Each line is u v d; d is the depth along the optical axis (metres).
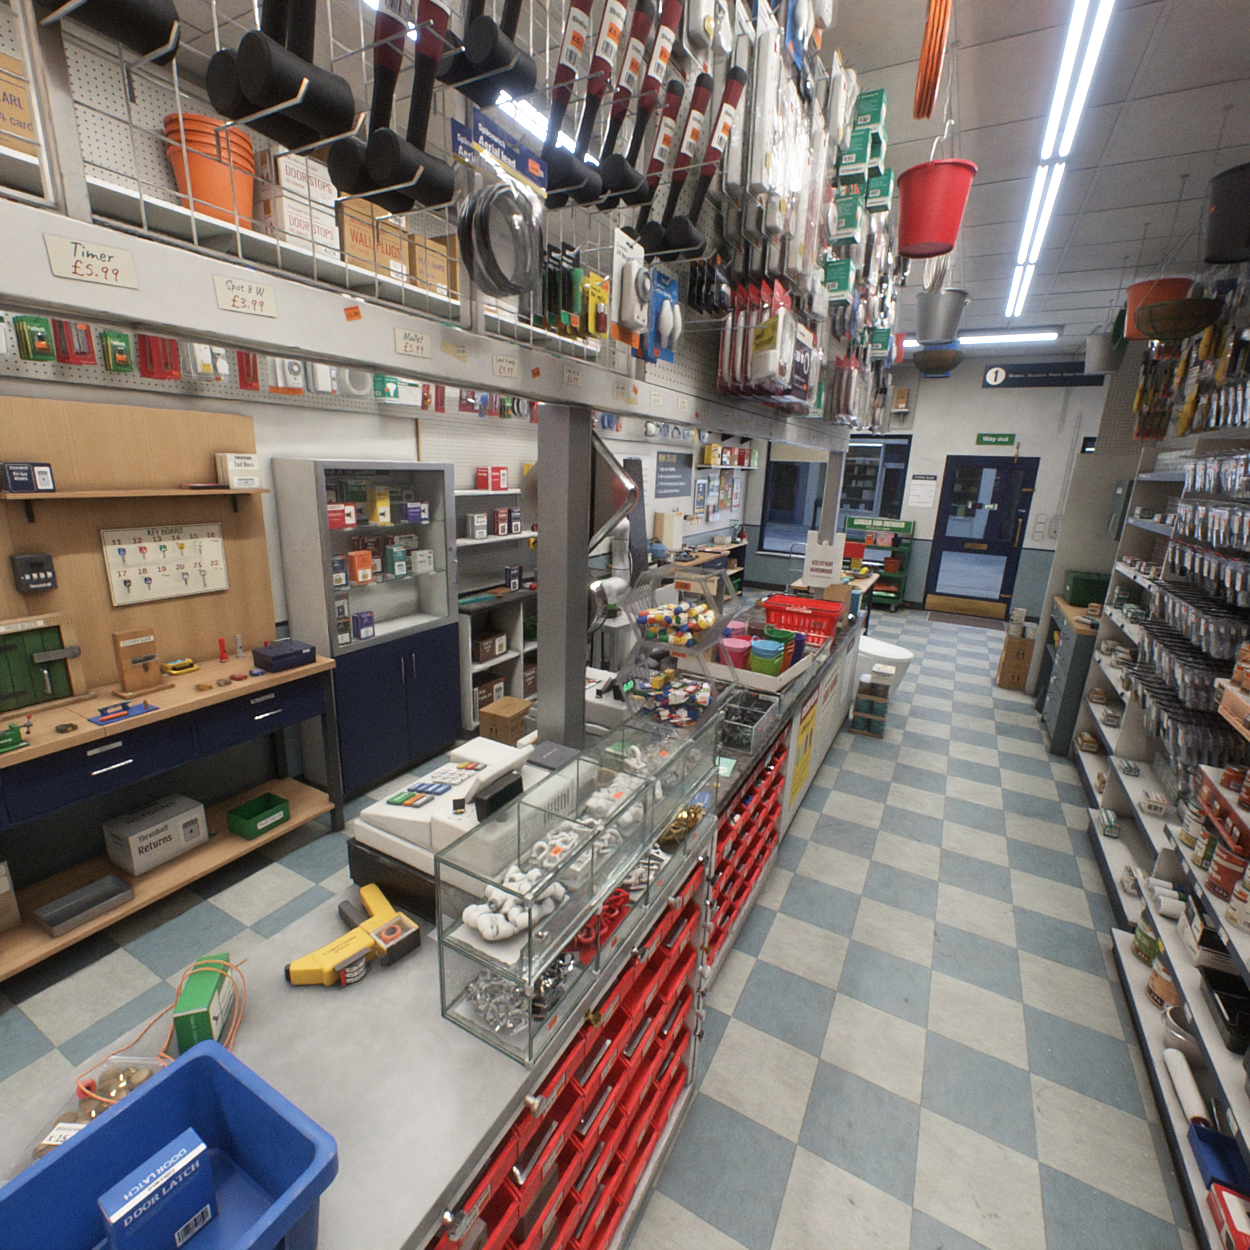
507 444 4.420
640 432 6.133
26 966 2.033
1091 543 4.944
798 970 2.328
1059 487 7.513
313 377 2.889
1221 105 2.394
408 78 2.432
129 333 2.391
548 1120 1.159
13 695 2.142
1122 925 2.572
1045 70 2.231
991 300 5.176
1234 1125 1.492
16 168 1.915
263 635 2.989
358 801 3.334
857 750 4.181
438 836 1.183
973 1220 1.568
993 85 2.328
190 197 0.685
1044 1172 1.683
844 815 3.387
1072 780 3.883
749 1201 1.590
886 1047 2.031
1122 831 3.086
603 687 2.072
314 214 2.673
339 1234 0.731
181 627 2.662
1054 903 2.752
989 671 5.987
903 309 5.572
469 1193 0.920
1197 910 2.000
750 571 9.616
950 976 2.328
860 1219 1.561
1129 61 2.165
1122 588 3.761
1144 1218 1.587
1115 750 3.186
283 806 2.827
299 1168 0.715
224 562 2.765
